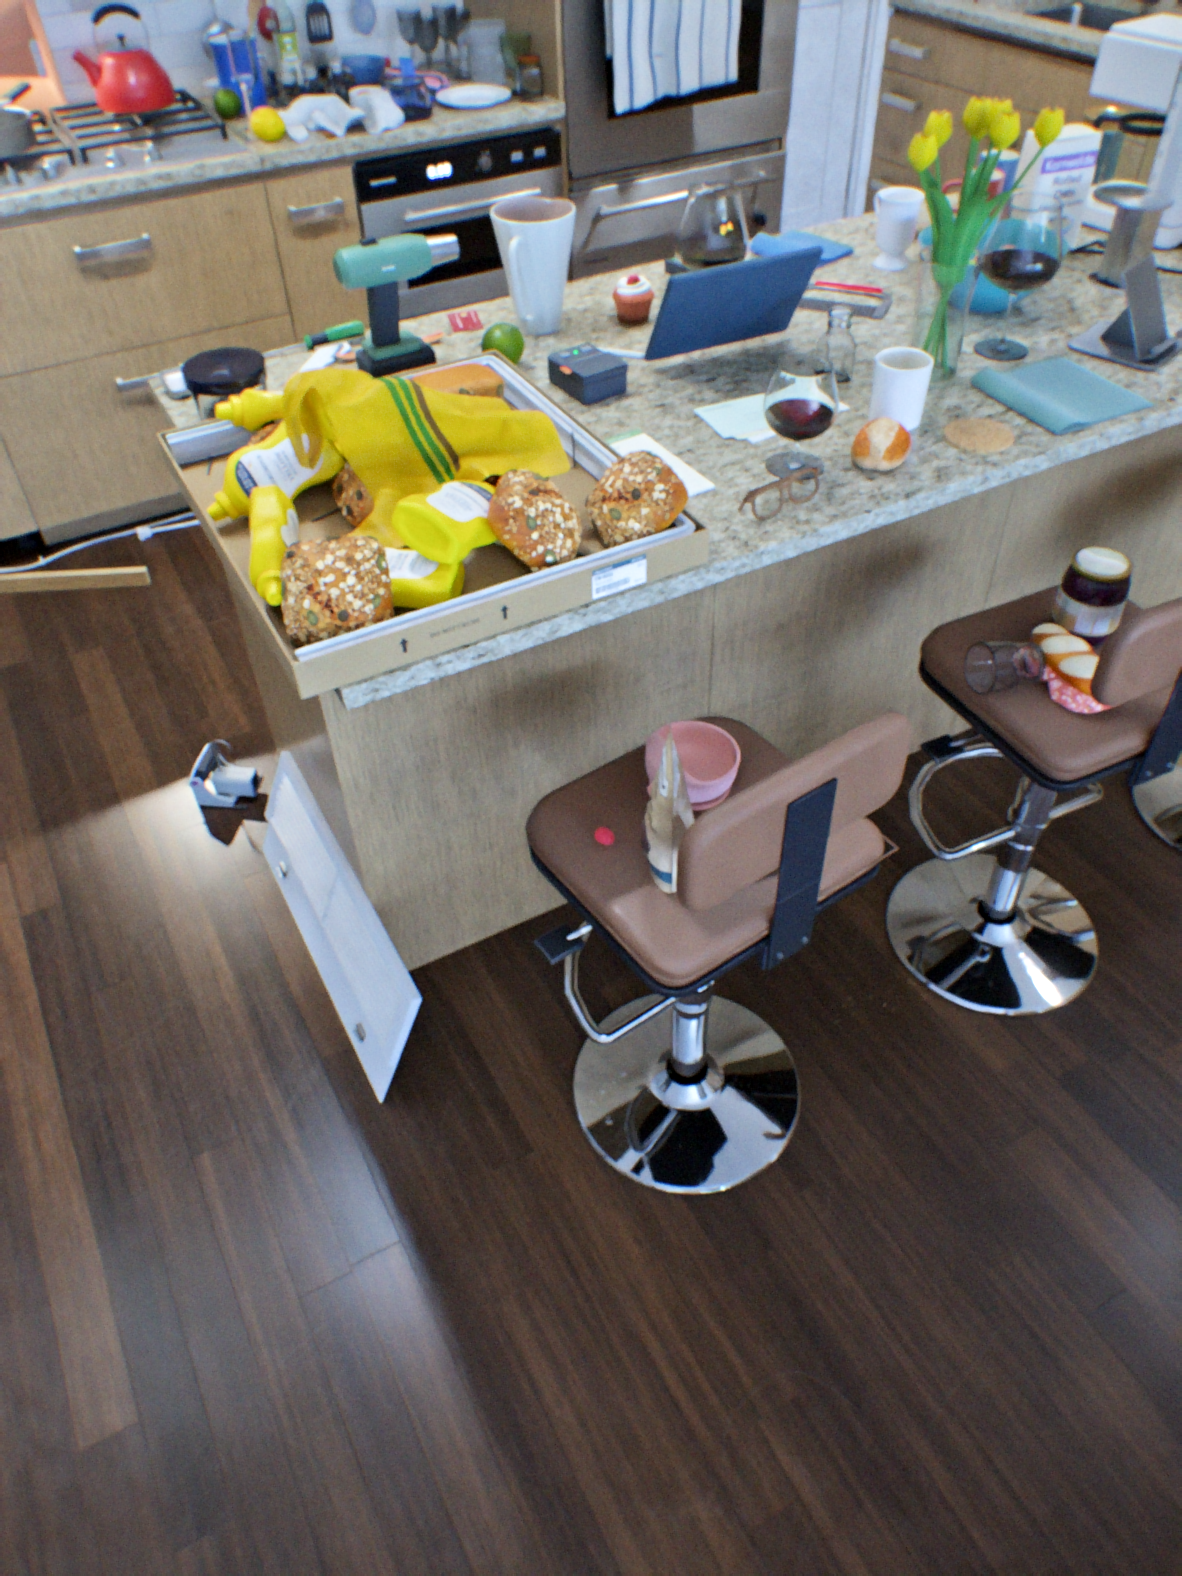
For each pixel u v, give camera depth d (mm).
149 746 2635
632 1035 2012
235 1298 1725
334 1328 1689
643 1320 1686
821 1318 1682
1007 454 1658
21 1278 1755
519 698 1866
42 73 3045
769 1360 1642
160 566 3178
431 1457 1563
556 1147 1889
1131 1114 1905
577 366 1794
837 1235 1770
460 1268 1748
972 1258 1740
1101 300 2050
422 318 2070
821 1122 1909
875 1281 1718
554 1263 1750
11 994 2140
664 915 1405
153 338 2978
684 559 1451
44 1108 1965
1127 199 2006
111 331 2920
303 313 3125
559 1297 1713
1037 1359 1633
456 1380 1633
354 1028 2034
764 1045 1996
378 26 3358
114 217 2770
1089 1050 1995
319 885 2127
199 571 3155
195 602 3048
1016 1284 1710
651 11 3024
